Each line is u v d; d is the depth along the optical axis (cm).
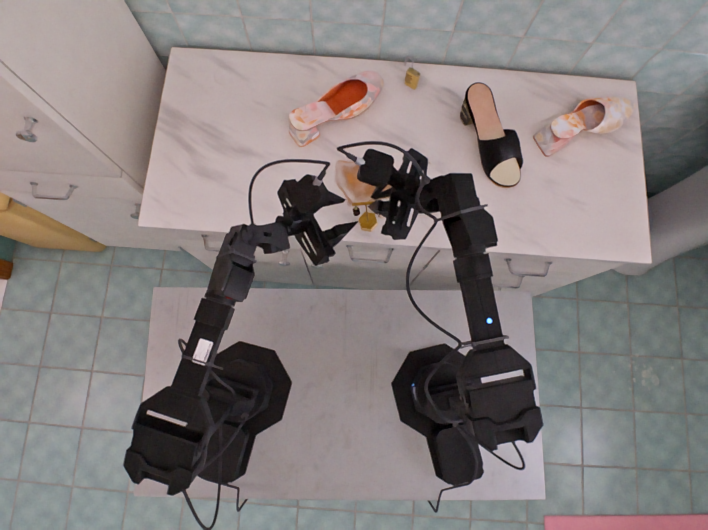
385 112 102.8
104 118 89.2
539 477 101.2
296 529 155.9
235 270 64.1
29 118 73.5
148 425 61.0
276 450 102.0
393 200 73.4
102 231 145.4
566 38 95.4
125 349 168.7
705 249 179.5
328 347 107.2
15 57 64.3
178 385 62.9
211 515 156.4
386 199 98.2
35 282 174.0
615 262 97.2
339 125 102.0
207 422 61.5
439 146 101.1
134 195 108.5
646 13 86.7
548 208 98.1
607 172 100.1
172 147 100.4
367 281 148.4
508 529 156.3
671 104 114.6
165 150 100.3
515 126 102.4
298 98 103.4
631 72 104.1
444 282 140.5
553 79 105.2
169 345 106.9
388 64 105.6
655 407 165.8
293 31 99.8
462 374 62.5
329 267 130.9
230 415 86.7
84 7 79.5
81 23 79.0
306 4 91.8
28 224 138.3
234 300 65.5
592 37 94.4
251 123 101.9
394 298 109.9
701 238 137.6
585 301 174.4
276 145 100.8
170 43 106.4
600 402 166.1
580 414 165.3
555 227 97.2
